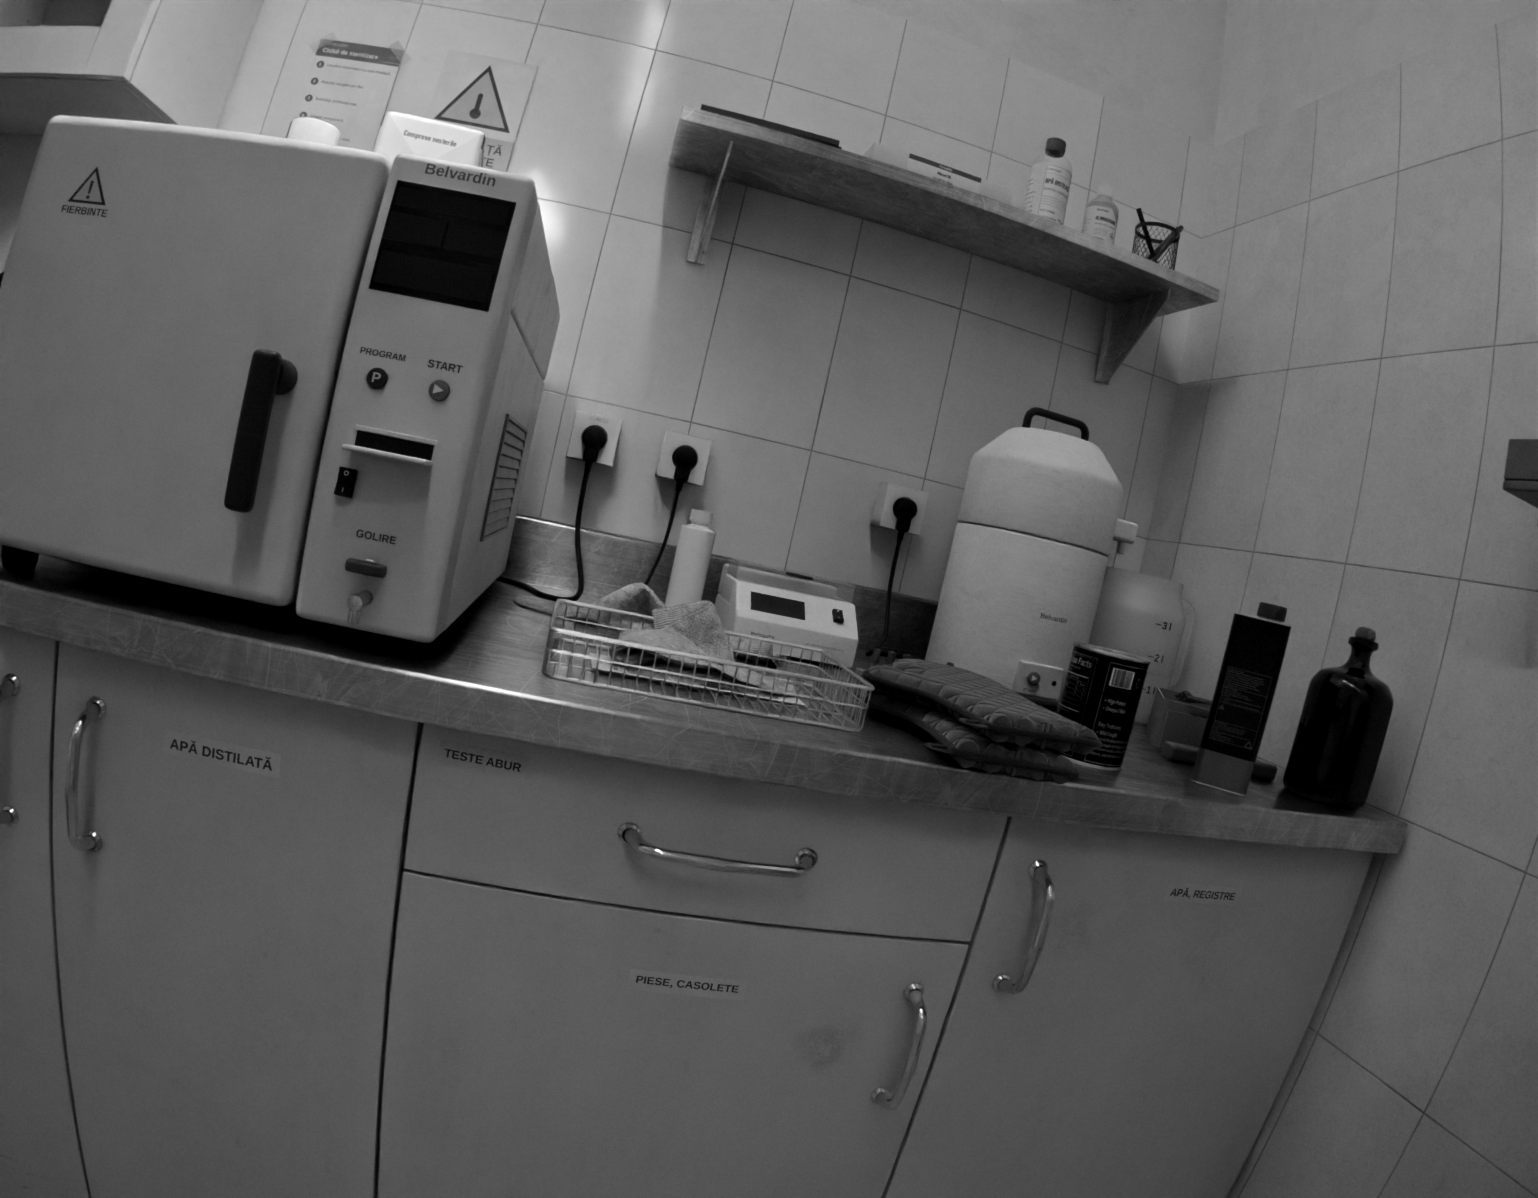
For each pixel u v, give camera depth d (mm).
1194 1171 956
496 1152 772
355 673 660
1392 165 1055
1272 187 1334
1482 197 890
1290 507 1222
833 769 744
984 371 1482
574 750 702
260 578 641
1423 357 992
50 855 657
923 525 1496
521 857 740
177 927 688
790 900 791
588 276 1341
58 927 664
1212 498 1412
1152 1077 911
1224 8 1482
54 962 666
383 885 720
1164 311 1455
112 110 996
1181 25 1470
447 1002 744
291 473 636
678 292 1371
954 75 1404
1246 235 1398
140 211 582
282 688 650
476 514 787
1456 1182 676
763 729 754
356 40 1214
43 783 648
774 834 780
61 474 597
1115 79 1459
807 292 1408
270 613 741
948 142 1418
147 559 621
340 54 1204
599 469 1384
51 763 651
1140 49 1460
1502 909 748
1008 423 1502
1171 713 1091
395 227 626
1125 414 1543
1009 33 1411
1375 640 1021
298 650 650
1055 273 1426
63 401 589
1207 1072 929
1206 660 1356
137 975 684
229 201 597
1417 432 994
